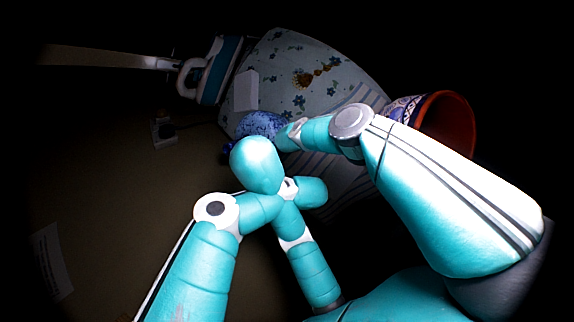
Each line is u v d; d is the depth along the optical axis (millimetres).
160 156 152
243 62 193
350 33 402
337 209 239
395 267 154
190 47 765
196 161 238
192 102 361
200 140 288
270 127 139
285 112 201
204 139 304
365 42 395
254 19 550
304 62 145
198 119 333
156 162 136
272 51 150
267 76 181
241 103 195
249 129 144
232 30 687
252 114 142
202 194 200
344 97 149
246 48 167
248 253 174
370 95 126
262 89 197
